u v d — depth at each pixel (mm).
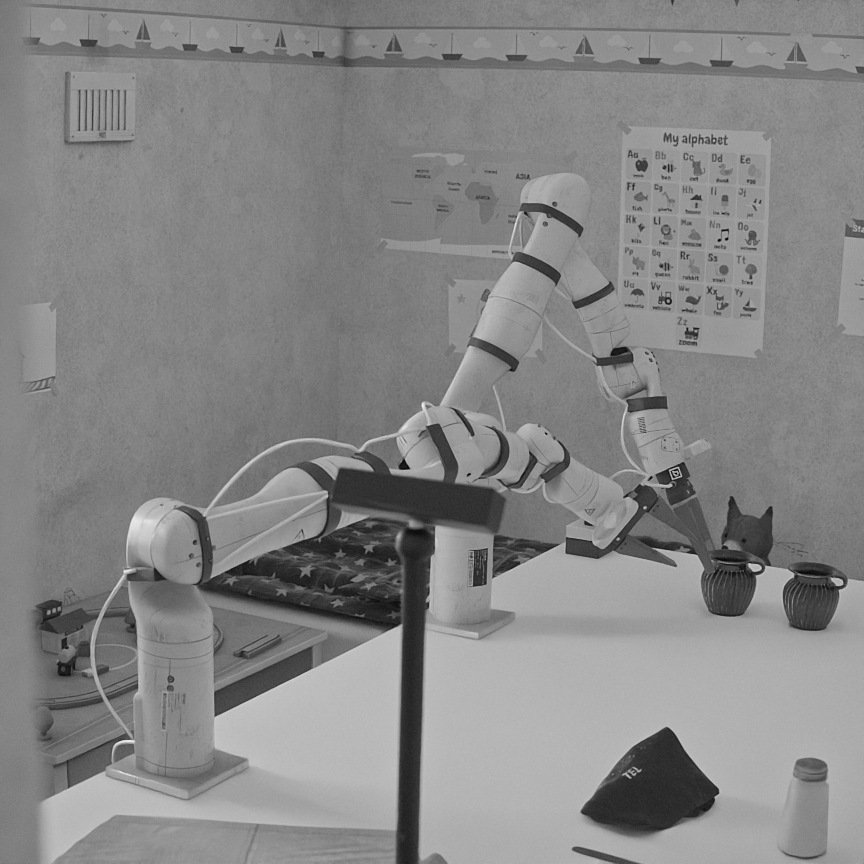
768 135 4205
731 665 2471
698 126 4299
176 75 4134
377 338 4899
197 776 1980
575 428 4624
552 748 2136
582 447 4623
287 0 4509
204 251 4337
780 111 4180
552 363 4627
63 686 3437
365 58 4765
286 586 4167
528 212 2672
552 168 4528
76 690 3417
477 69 4592
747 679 2410
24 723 325
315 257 4802
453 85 4638
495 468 2337
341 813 1919
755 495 4389
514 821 1910
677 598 2809
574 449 4636
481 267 4689
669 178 4363
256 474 4678
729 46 4218
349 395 4980
